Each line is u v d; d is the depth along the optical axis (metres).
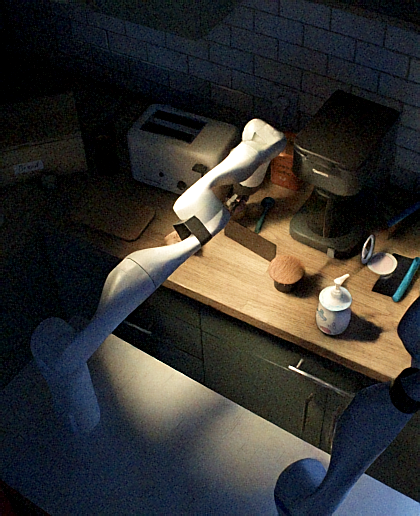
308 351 2.061
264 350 2.165
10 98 2.640
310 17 2.082
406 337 1.164
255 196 2.329
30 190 2.367
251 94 2.387
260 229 2.233
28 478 1.754
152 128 2.271
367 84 2.140
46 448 1.803
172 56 2.441
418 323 1.145
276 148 1.928
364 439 1.260
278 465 1.768
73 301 2.549
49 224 2.275
